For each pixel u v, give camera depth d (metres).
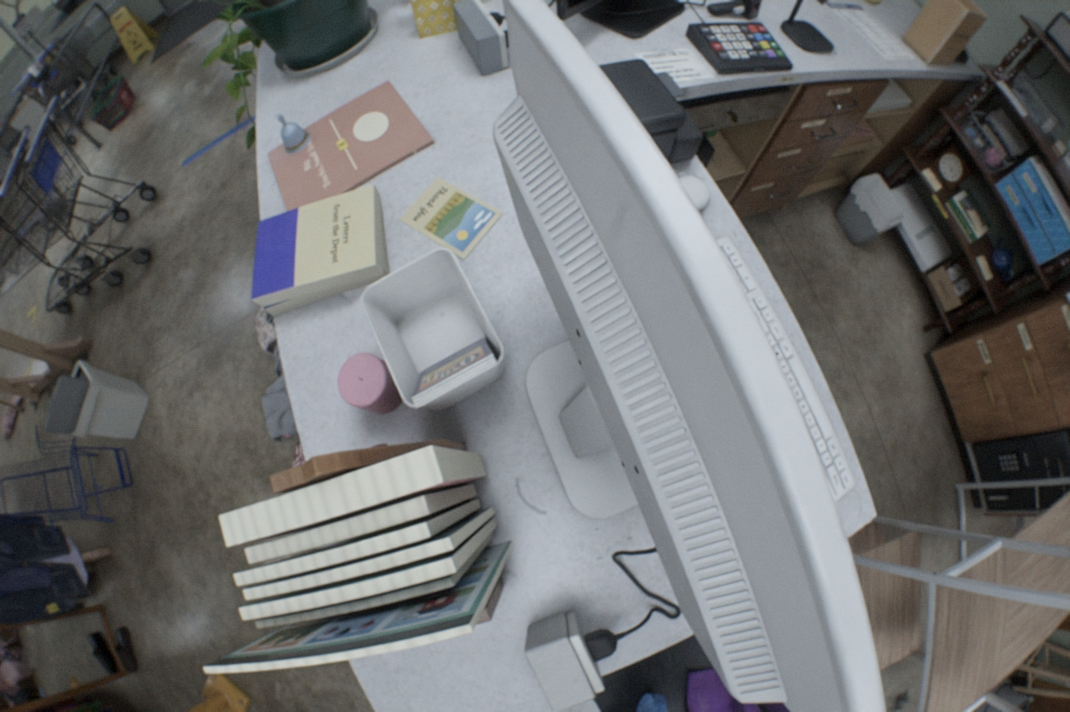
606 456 0.542
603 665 0.492
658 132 0.566
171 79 2.101
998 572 0.603
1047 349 0.813
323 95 0.723
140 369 1.549
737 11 0.751
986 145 0.873
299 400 0.578
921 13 0.692
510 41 0.243
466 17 0.648
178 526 1.384
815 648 0.147
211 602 1.313
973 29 0.619
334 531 0.311
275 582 0.285
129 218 1.773
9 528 0.804
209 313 1.604
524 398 0.576
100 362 1.562
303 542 0.308
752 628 0.193
